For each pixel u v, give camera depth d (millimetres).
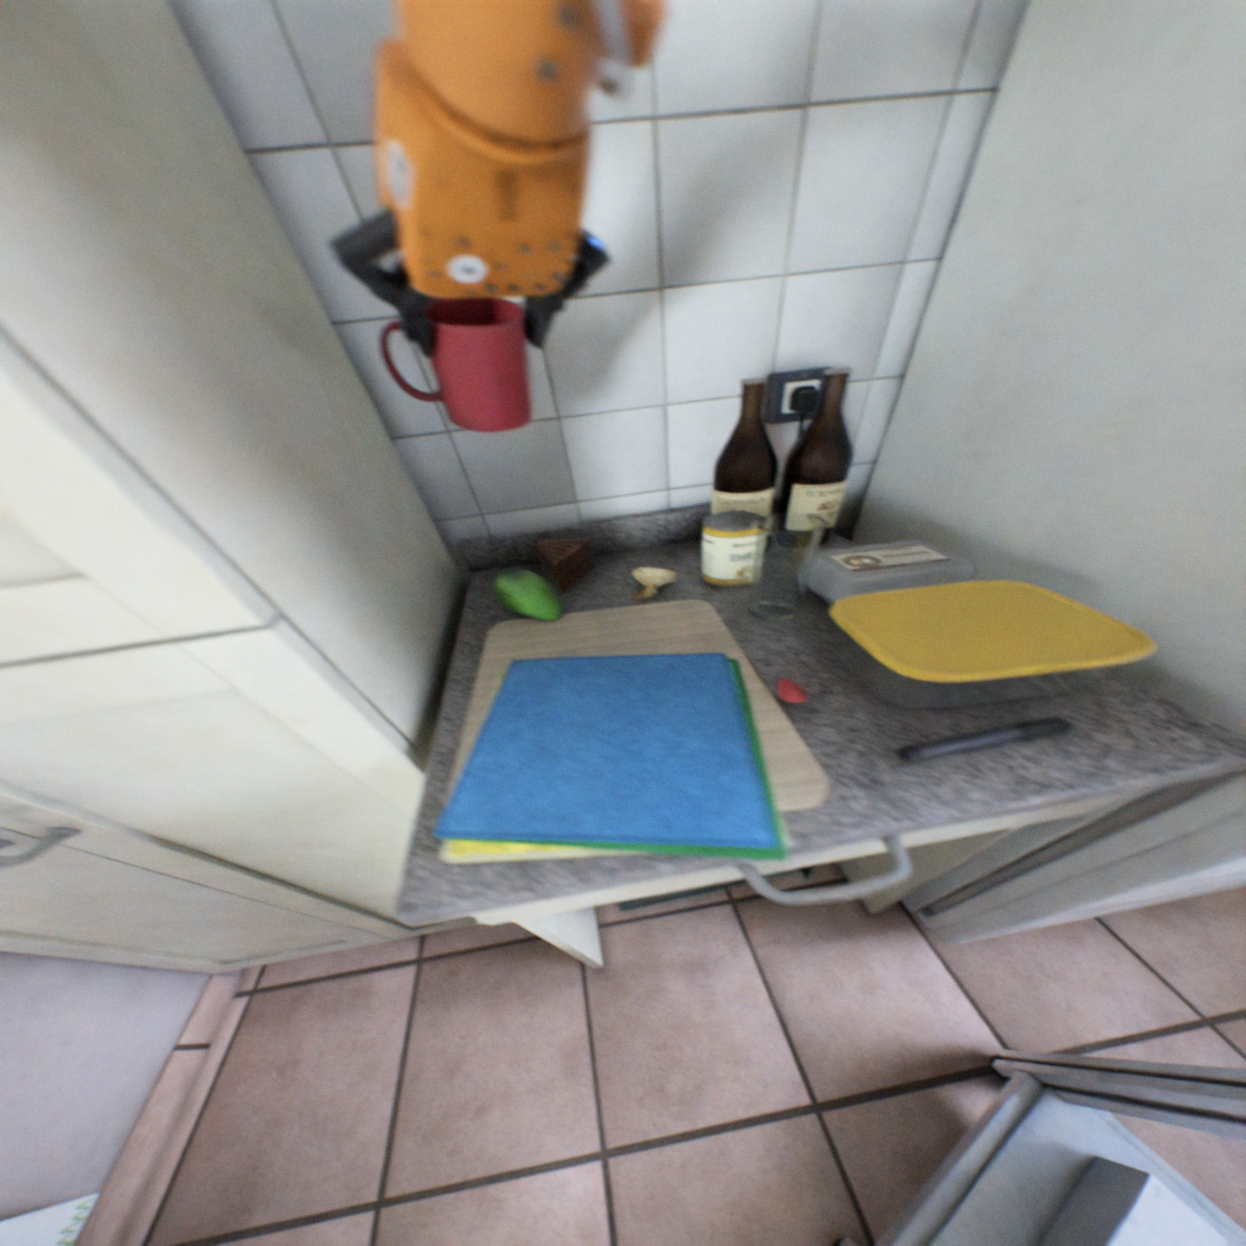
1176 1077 436
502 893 263
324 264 441
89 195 210
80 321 189
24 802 343
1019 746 316
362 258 234
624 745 343
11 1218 532
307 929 710
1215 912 826
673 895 910
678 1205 602
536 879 268
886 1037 725
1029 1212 500
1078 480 399
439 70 157
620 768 324
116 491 189
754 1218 587
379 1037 791
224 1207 641
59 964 641
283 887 561
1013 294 410
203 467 236
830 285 519
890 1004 760
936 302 484
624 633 498
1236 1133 388
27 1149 566
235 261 318
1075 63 331
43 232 183
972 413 478
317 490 346
